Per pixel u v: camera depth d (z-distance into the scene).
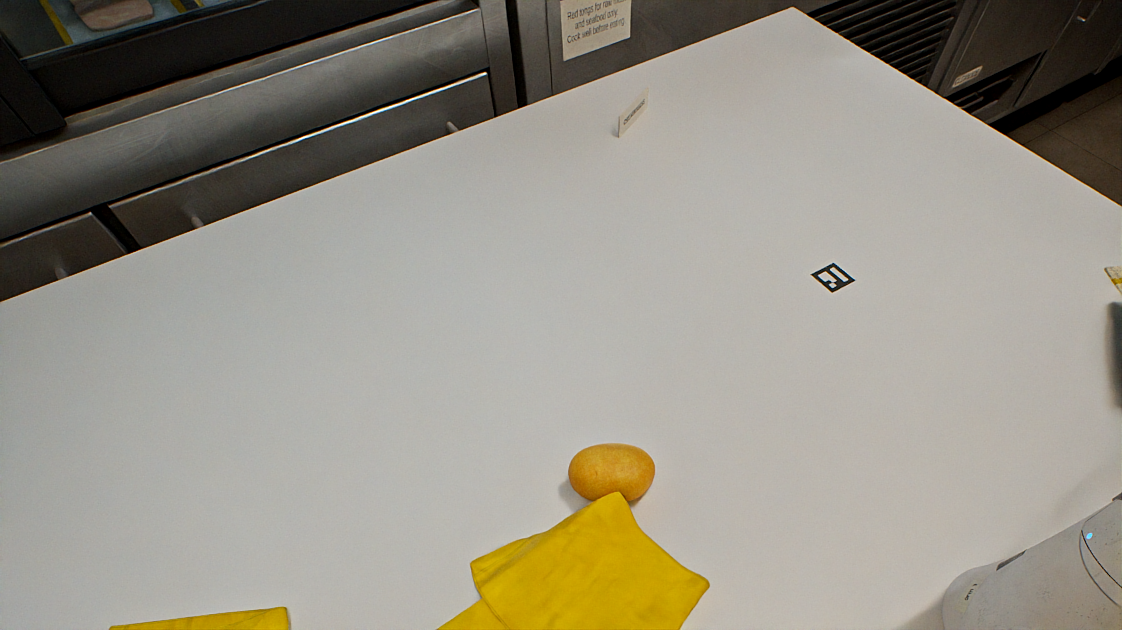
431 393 0.621
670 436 0.597
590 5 0.888
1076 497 0.566
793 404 0.615
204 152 0.756
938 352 0.646
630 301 0.679
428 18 0.795
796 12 0.965
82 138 0.681
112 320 0.666
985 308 0.675
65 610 0.516
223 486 0.571
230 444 0.592
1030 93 1.829
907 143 0.811
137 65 0.689
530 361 0.640
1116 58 2.079
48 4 0.755
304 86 0.763
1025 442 0.594
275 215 0.744
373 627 0.509
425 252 0.715
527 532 0.549
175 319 0.666
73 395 0.619
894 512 0.559
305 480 0.574
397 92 0.830
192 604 0.518
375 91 0.813
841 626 0.510
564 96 0.860
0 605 0.517
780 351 0.646
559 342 0.652
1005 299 0.681
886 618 0.513
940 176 0.779
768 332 0.658
